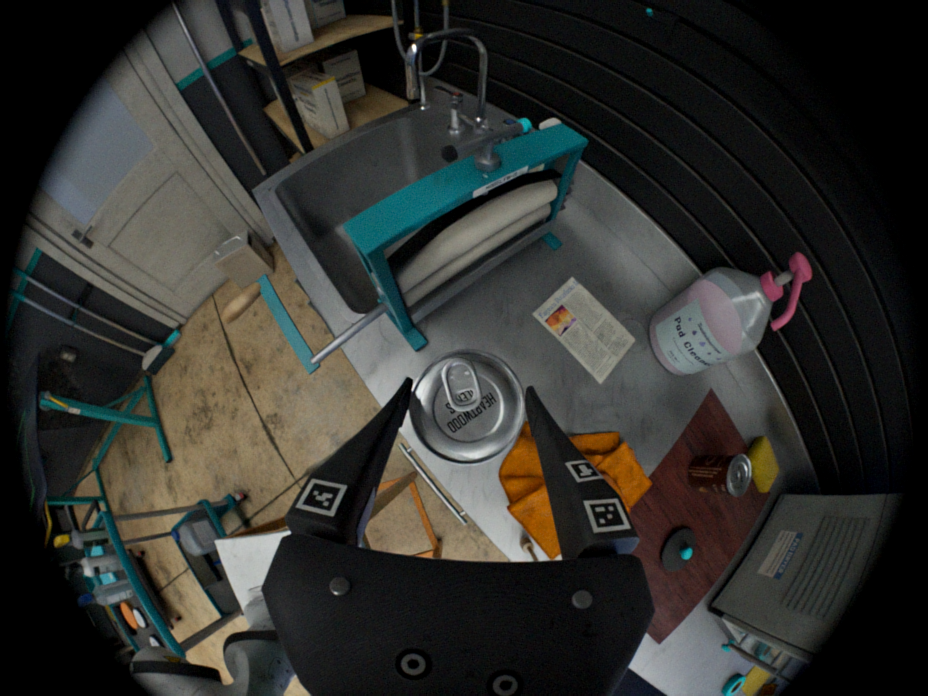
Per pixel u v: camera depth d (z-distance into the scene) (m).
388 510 1.228
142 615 0.270
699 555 0.397
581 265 0.562
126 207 0.656
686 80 0.233
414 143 0.791
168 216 0.908
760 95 0.154
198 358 1.391
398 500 1.244
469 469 0.452
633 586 0.059
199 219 1.085
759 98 0.159
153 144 0.580
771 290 0.263
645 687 0.851
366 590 0.058
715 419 0.478
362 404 1.360
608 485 0.102
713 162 0.302
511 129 0.270
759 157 0.225
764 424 0.463
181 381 1.345
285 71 0.602
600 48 0.291
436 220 0.354
